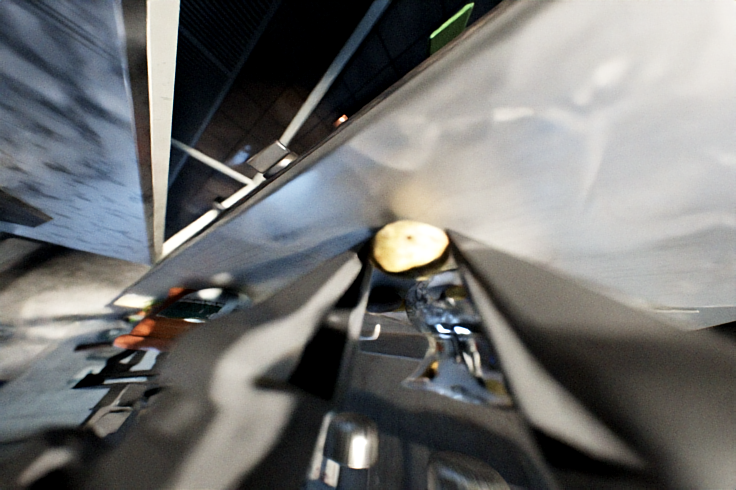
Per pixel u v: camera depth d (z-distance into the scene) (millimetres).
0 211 274
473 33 70
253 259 138
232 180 972
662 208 58
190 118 704
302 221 86
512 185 57
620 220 65
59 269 2061
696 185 51
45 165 187
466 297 77
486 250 51
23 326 1792
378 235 68
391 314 255
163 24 106
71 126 144
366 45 485
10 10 91
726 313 133
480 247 53
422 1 415
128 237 331
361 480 320
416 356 462
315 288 53
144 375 336
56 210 269
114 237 338
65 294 2030
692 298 116
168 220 1424
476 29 69
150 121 149
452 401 391
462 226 77
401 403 435
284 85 581
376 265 68
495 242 85
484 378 63
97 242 371
